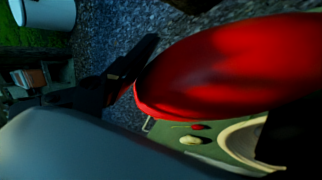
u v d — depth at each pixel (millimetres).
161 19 610
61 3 909
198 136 304
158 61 51
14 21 2365
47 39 1659
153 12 627
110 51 944
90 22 954
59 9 924
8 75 3026
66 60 1529
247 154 209
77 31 1122
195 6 429
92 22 945
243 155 209
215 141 280
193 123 298
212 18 485
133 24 720
